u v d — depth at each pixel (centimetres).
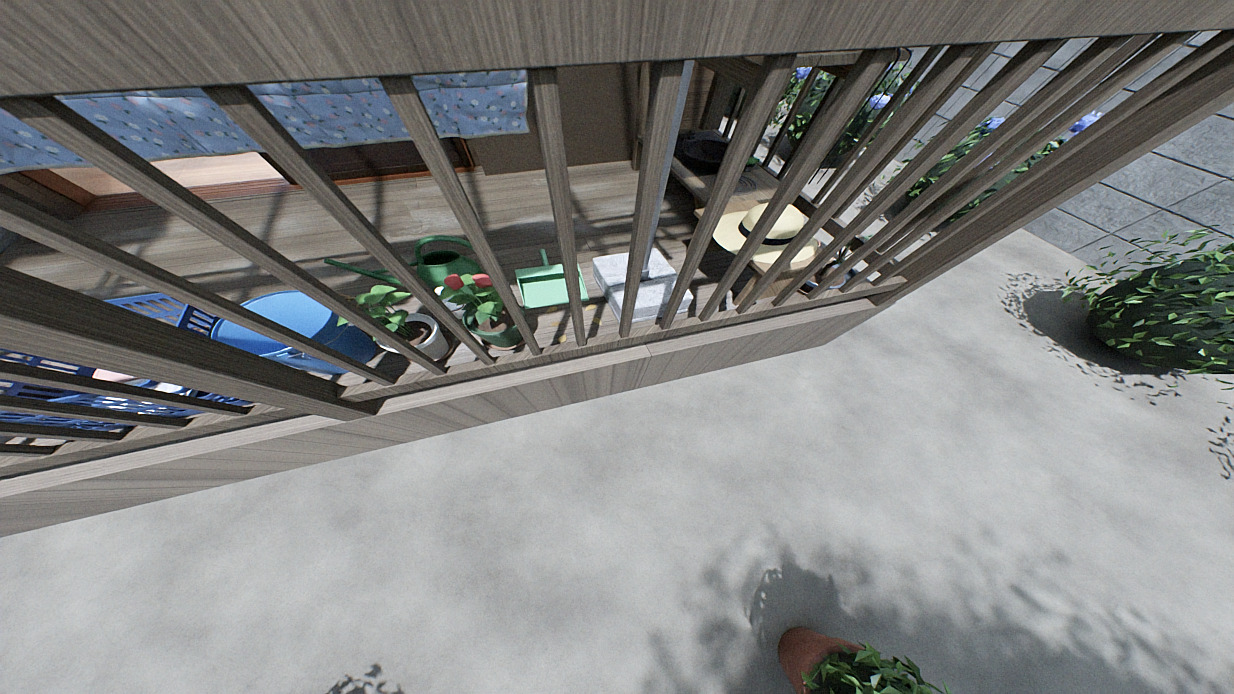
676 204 156.8
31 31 19.5
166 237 134.4
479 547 109.1
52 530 109.3
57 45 20.2
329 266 126.4
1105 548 112.8
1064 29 36.8
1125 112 54.6
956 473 126.6
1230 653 97.5
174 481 99.7
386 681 90.3
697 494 120.2
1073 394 148.3
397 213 147.7
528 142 158.1
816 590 104.2
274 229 139.0
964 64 38.3
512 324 95.1
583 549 109.4
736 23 28.3
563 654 94.2
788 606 101.7
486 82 57.0
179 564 104.6
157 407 80.0
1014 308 179.3
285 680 90.0
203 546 107.6
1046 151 166.9
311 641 94.7
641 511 116.5
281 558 106.1
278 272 40.8
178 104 50.3
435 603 100.3
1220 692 92.5
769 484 122.8
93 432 67.6
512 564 106.5
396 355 103.2
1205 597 105.3
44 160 52.6
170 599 99.5
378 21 22.8
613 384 126.9
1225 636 99.8
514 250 134.3
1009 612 102.0
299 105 53.7
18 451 65.2
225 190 155.4
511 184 164.2
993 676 93.5
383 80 26.2
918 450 131.6
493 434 131.7
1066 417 141.5
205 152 56.5
